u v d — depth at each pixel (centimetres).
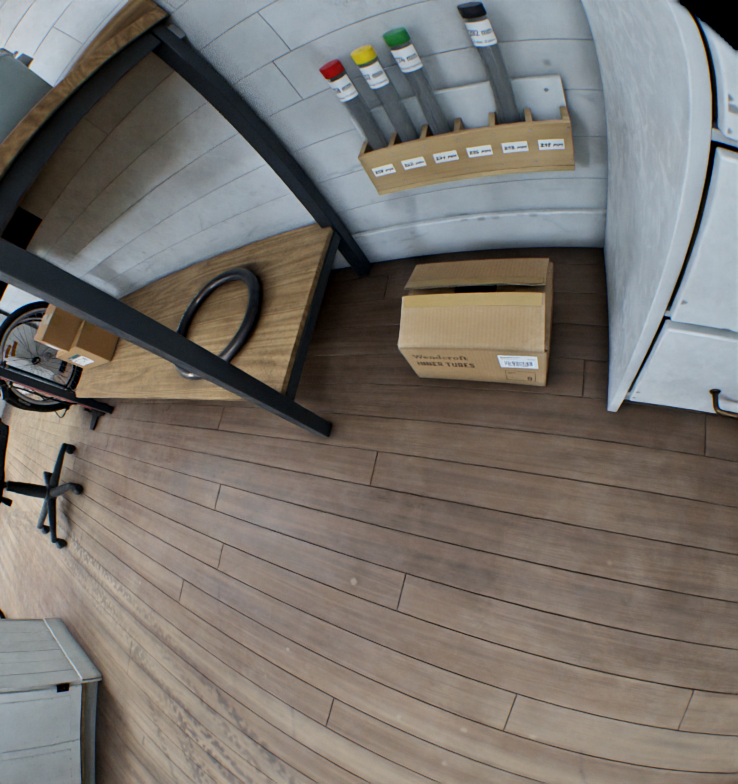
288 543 95.3
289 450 101.8
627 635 51.8
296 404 81.8
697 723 38.7
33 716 103.7
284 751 82.2
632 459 57.8
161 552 124.3
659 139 17.1
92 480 169.4
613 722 48.5
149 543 129.6
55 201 84.9
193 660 105.6
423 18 29.5
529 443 69.2
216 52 39.9
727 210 13.9
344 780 72.3
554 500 64.5
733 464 46.0
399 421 85.8
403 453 83.6
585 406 64.3
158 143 64.5
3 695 94.1
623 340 48.2
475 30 26.8
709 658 41.5
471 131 45.4
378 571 80.7
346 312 101.8
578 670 55.0
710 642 42.3
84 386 149.1
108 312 43.4
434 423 81.1
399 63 36.8
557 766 51.3
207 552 111.2
